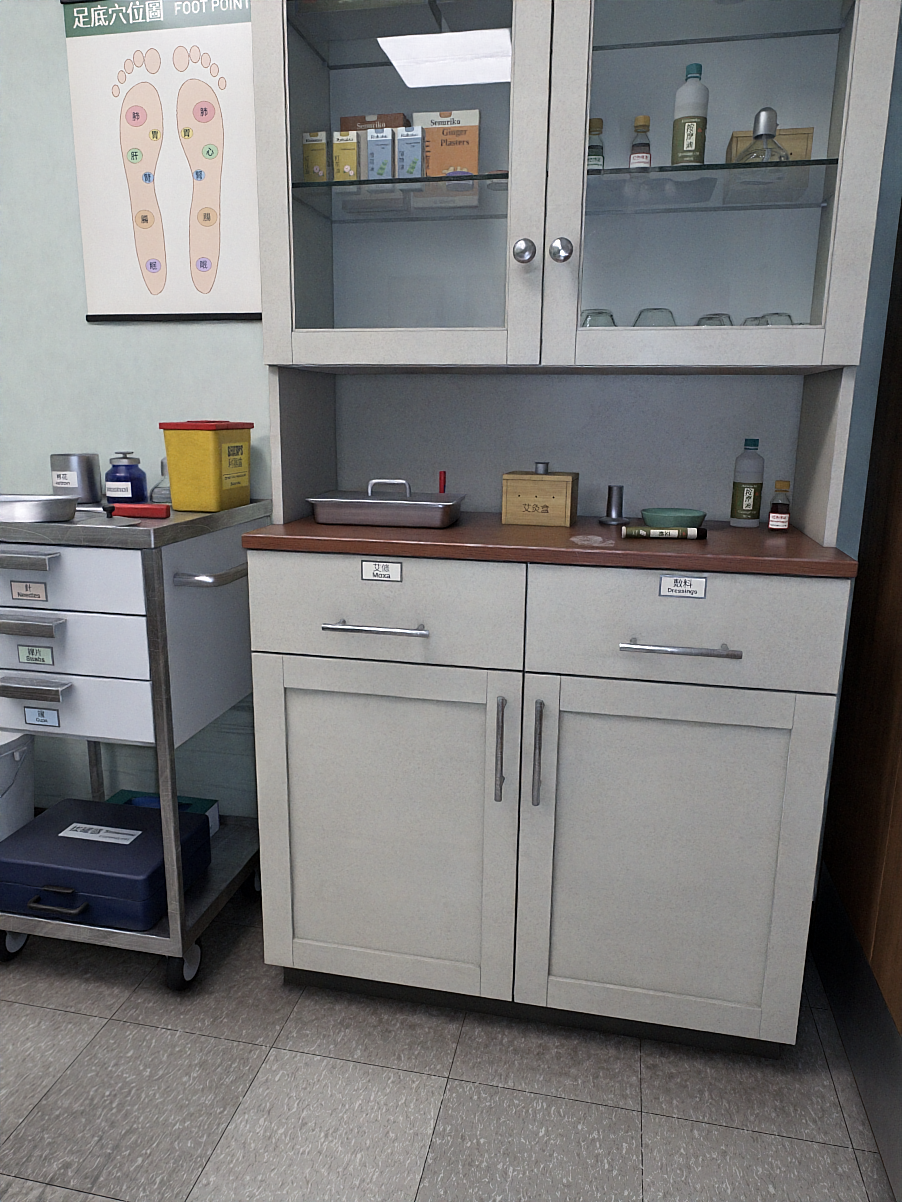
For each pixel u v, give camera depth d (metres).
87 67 1.612
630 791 1.290
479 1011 1.492
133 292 1.691
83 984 1.555
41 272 1.727
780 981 1.298
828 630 1.170
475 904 1.388
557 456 1.577
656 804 1.286
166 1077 1.342
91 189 1.662
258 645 1.359
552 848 1.329
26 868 1.517
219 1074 1.349
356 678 1.336
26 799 1.823
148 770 1.937
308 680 1.354
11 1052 1.390
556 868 1.344
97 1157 1.198
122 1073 1.349
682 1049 1.414
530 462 1.589
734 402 1.492
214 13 1.542
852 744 1.455
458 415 1.598
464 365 1.303
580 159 1.188
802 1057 1.400
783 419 1.482
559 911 1.359
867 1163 1.203
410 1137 1.237
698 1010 1.337
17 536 1.326
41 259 1.721
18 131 1.672
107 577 1.315
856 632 1.470
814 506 1.324
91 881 1.493
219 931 1.717
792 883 1.260
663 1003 1.347
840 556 1.169
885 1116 1.184
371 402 1.628
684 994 1.345
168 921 1.528
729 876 1.286
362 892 1.428
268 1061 1.377
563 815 1.321
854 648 1.477
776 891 1.268
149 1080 1.336
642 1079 1.349
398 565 1.278
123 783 1.960
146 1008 1.495
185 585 1.347
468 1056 1.393
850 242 1.141
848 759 1.474
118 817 1.685
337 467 1.670
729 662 1.208
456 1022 1.470
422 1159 1.201
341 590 1.308
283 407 1.396
